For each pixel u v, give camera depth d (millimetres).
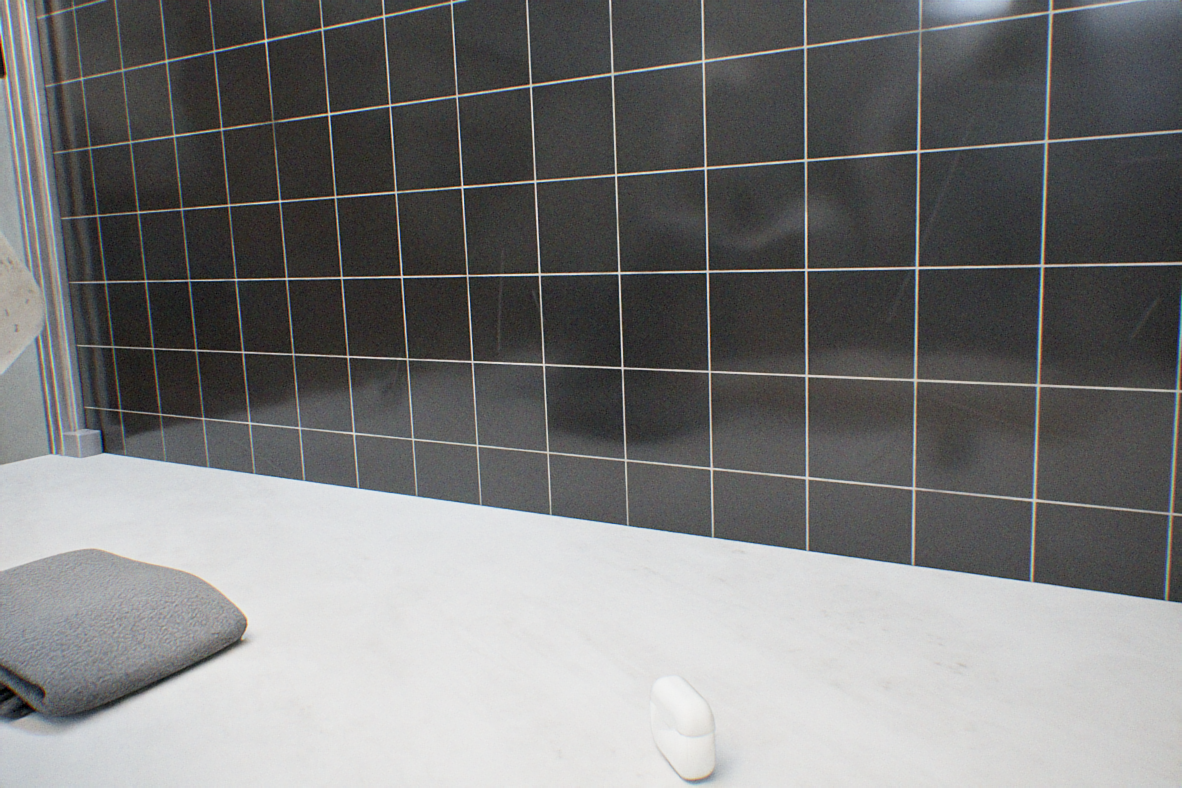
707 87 868
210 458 1323
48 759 571
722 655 675
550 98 955
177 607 702
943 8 757
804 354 859
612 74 916
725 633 711
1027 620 713
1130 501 741
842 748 548
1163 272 707
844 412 848
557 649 695
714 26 856
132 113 1297
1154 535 736
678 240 906
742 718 586
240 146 1197
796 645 686
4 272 328
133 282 1352
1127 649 659
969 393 791
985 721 571
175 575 745
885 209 804
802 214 841
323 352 1176
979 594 766
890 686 619
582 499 1009
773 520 899
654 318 932
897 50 780
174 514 1097
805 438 871
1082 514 761
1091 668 633
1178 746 536
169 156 1271
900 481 832
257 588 846
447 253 1053
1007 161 750
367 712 613
